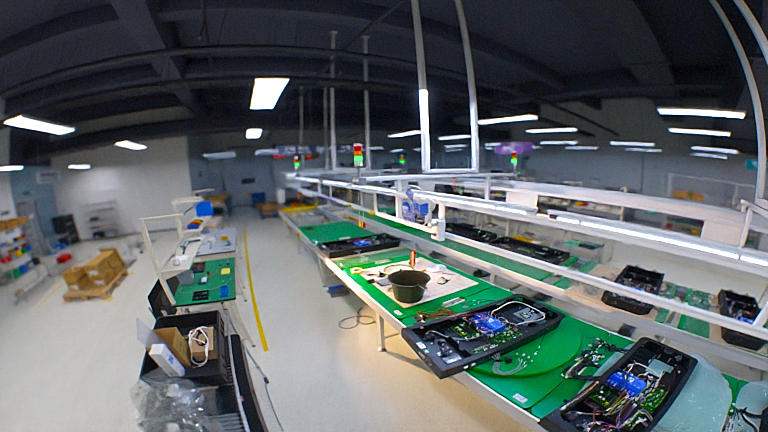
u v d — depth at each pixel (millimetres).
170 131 5164
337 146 6292
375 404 1478
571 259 2581
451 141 14335
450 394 1553
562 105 8291
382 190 2473
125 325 2024
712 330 785
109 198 5671
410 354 2128
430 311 1800
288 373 1803
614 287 833
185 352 877
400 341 2345
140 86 2017
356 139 14034
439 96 4216
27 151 2738
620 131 6653
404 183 4321
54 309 1746
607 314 1540
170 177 6647
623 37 1698
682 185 5144
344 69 5382
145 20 1401
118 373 1220
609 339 1148
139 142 5818
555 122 5978
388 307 1880
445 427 1193
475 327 1453
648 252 3997
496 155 11908
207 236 3971
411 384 1709
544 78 4961
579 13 1509
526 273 2343
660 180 5820
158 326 1013
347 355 2120
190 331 1032
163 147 6287
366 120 4518
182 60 3349
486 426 1149
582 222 1025
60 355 1022
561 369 1003
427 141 2284
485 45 3880
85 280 2536
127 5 953
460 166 14176
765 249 1686
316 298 3270
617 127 6701
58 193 4506
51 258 3534
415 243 3923
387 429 1205
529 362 1081
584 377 841
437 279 2352
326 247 3108
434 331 1414
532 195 2380
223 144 10879
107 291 2568
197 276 2319
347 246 3398
